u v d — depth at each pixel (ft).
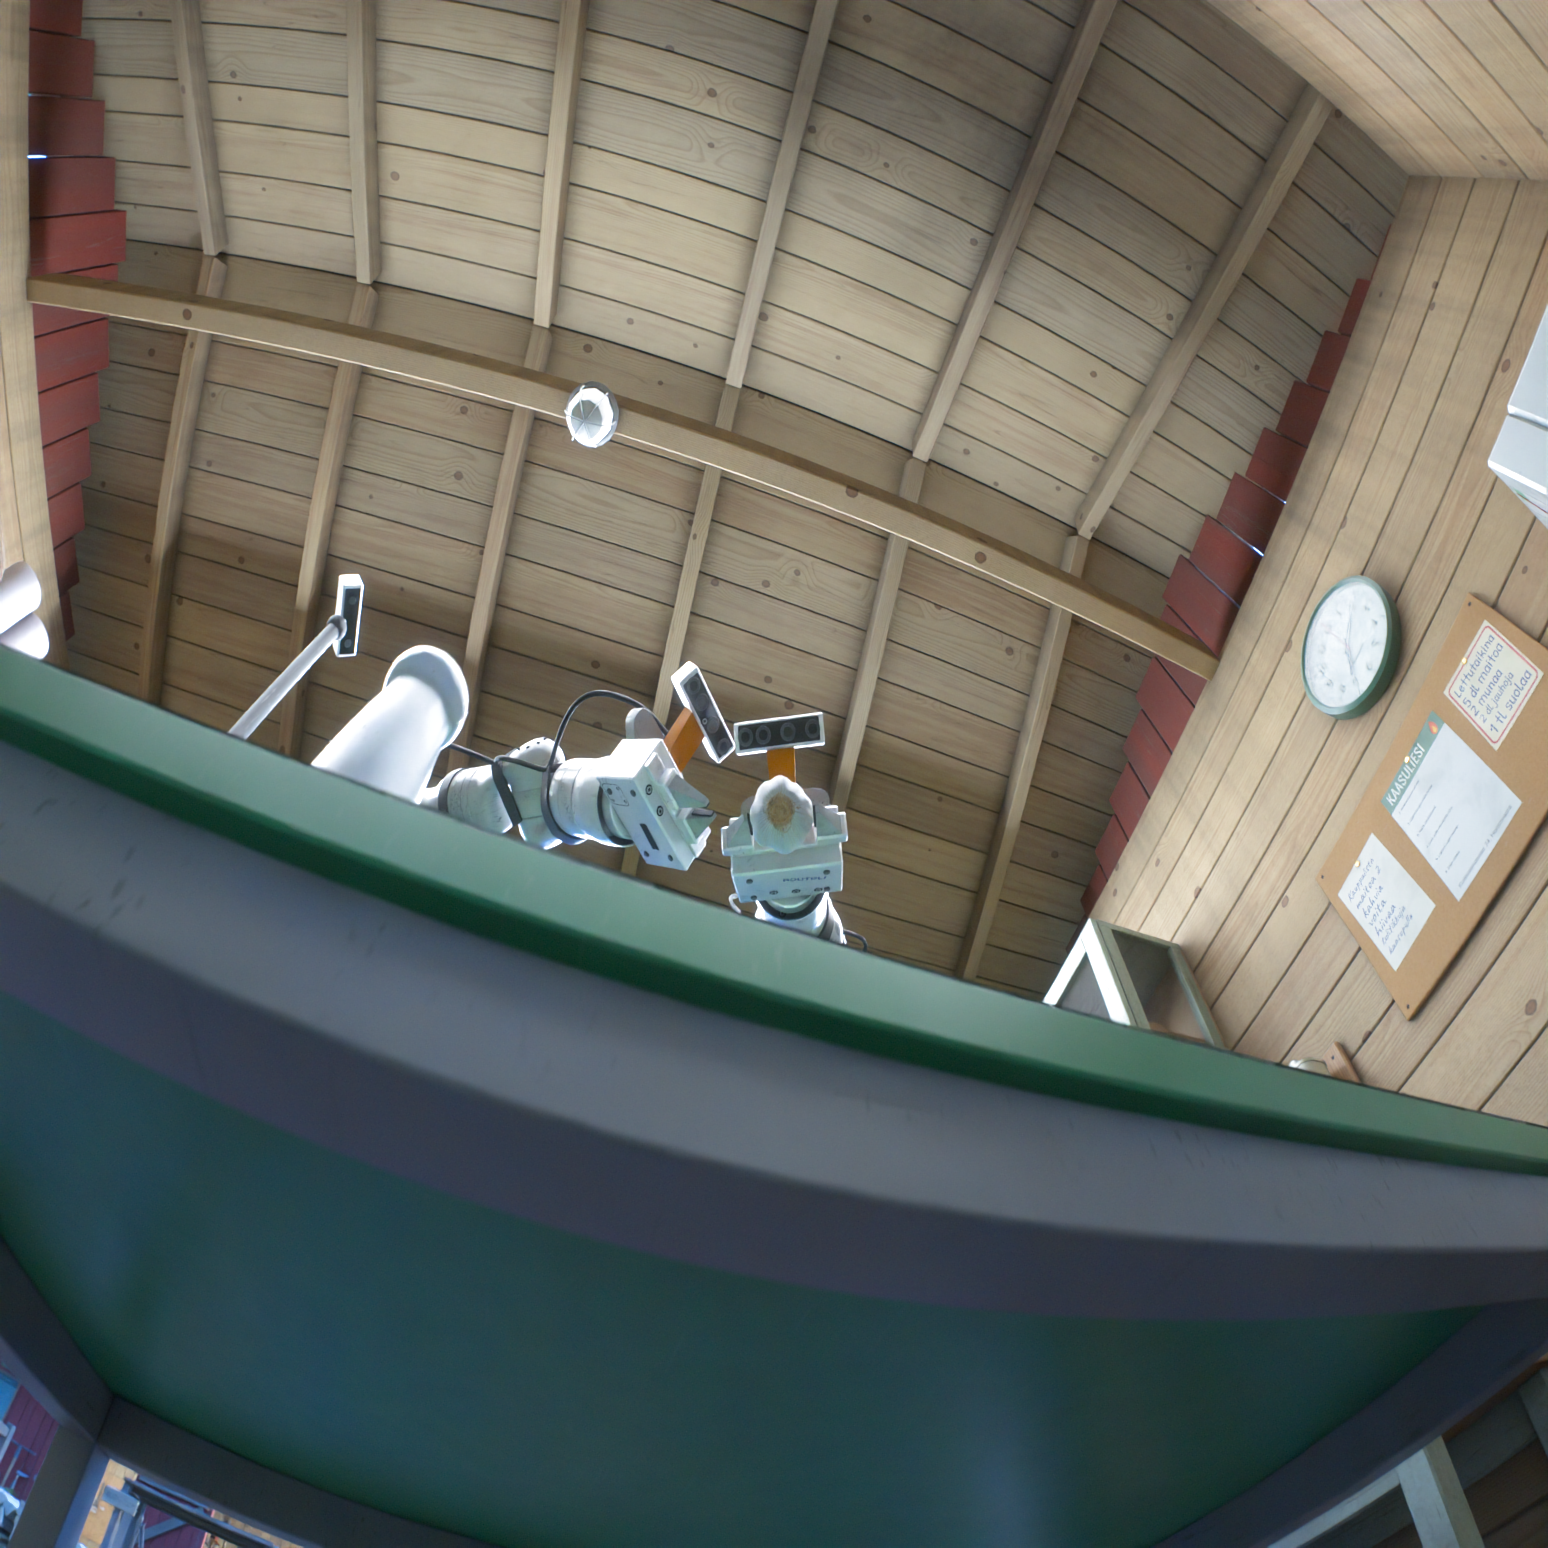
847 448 6.567
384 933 0.651
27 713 0.593
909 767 7.166
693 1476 1.448
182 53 4.101
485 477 6.290
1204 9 3.708
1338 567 4.372
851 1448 1.345
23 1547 1.303
